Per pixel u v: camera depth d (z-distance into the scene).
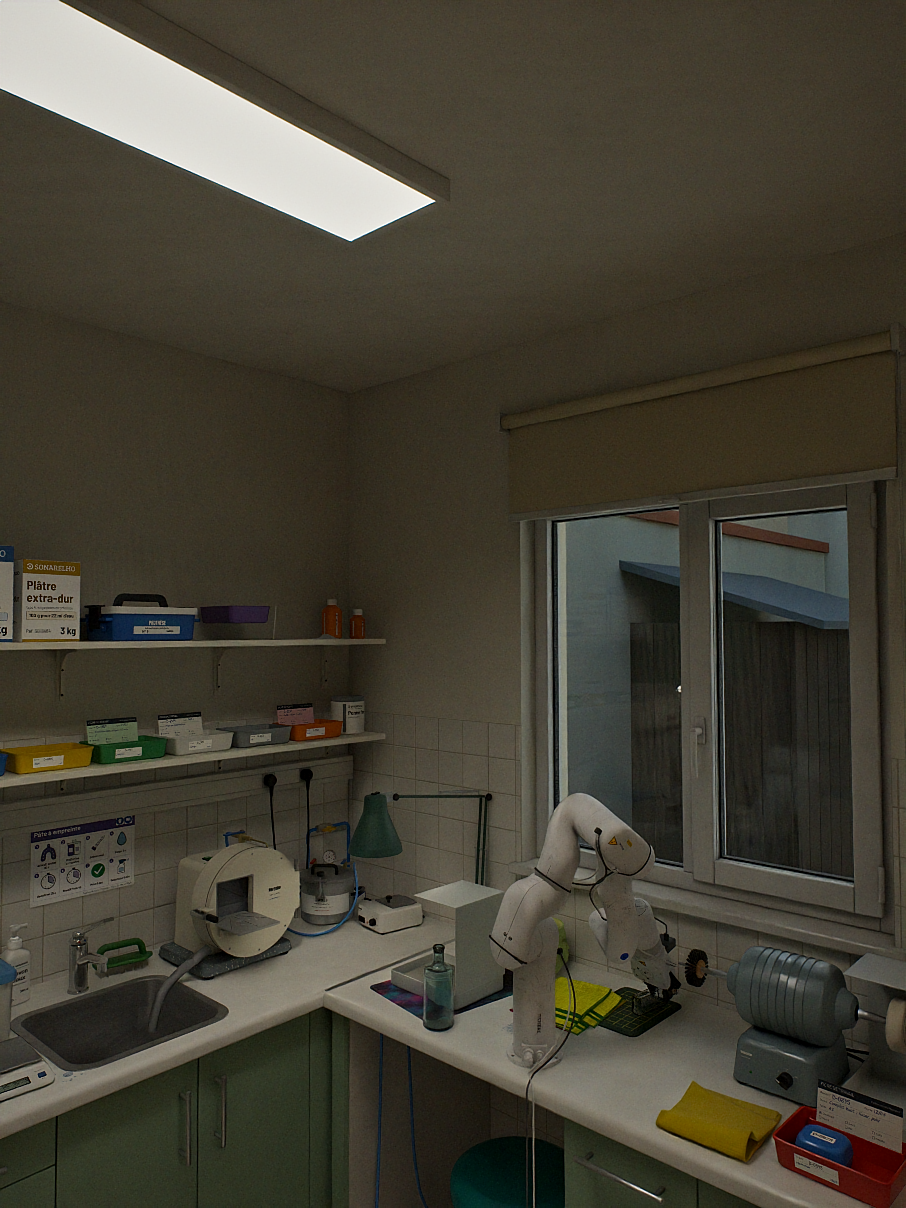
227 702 2.803
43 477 2.389
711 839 2.260
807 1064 1.718
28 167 1.656
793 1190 1.461
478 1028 2.063
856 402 1.980
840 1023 1.735
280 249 2.014
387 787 3.022
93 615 2.353
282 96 1.408
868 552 2.013
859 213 1.850
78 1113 1.823
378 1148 2.313
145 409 2.618
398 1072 2.398
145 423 2.617
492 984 2.251
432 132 1.545
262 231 1.924
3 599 2.116
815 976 1.761
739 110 1.483
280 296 2.295
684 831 2.336
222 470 2.811
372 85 1.412
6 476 2.317
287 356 2.793
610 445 2.424
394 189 1.662
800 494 2.124
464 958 2.177
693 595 2.310
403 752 2.972
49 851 2.365
